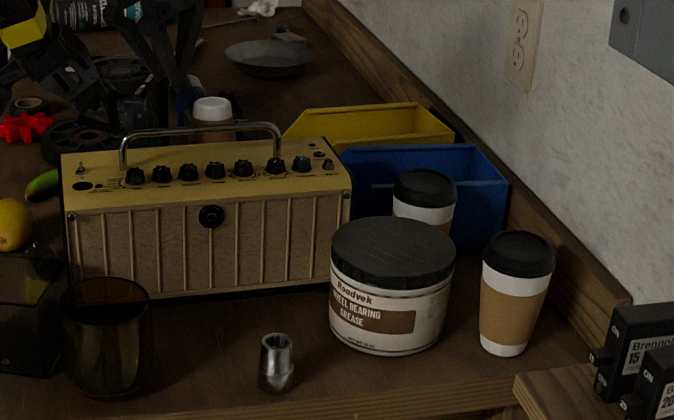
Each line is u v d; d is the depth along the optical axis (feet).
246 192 2.715
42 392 2.418
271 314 2.854
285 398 2.481
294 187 2.756
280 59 5.091
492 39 3.509
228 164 2.833
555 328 2.859
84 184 2.649
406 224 2.824
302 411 2.492
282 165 2.778
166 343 2.677
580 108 2.884
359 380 2.573
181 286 2.798
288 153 2.935
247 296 2.940
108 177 2.703
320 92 4.733
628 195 2.635
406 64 4.519
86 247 2.645
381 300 2.587
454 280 3.101
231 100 4.249
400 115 3.905
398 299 2.580
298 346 2.707
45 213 3.366
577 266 2.820
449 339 2.781
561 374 2.309
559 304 2.951
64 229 2.588
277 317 2.841
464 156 3.535
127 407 2.395
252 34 5.651
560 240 2.925
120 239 2.666
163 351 2.640
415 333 2.655
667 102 2.399
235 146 2.963
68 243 2.611
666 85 2.396
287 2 7.162
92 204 2.588
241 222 2.758
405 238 2.743
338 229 2.771
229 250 2.790
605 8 2.674
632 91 2.571
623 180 2.658
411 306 2.599
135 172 2.654
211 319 2.808
